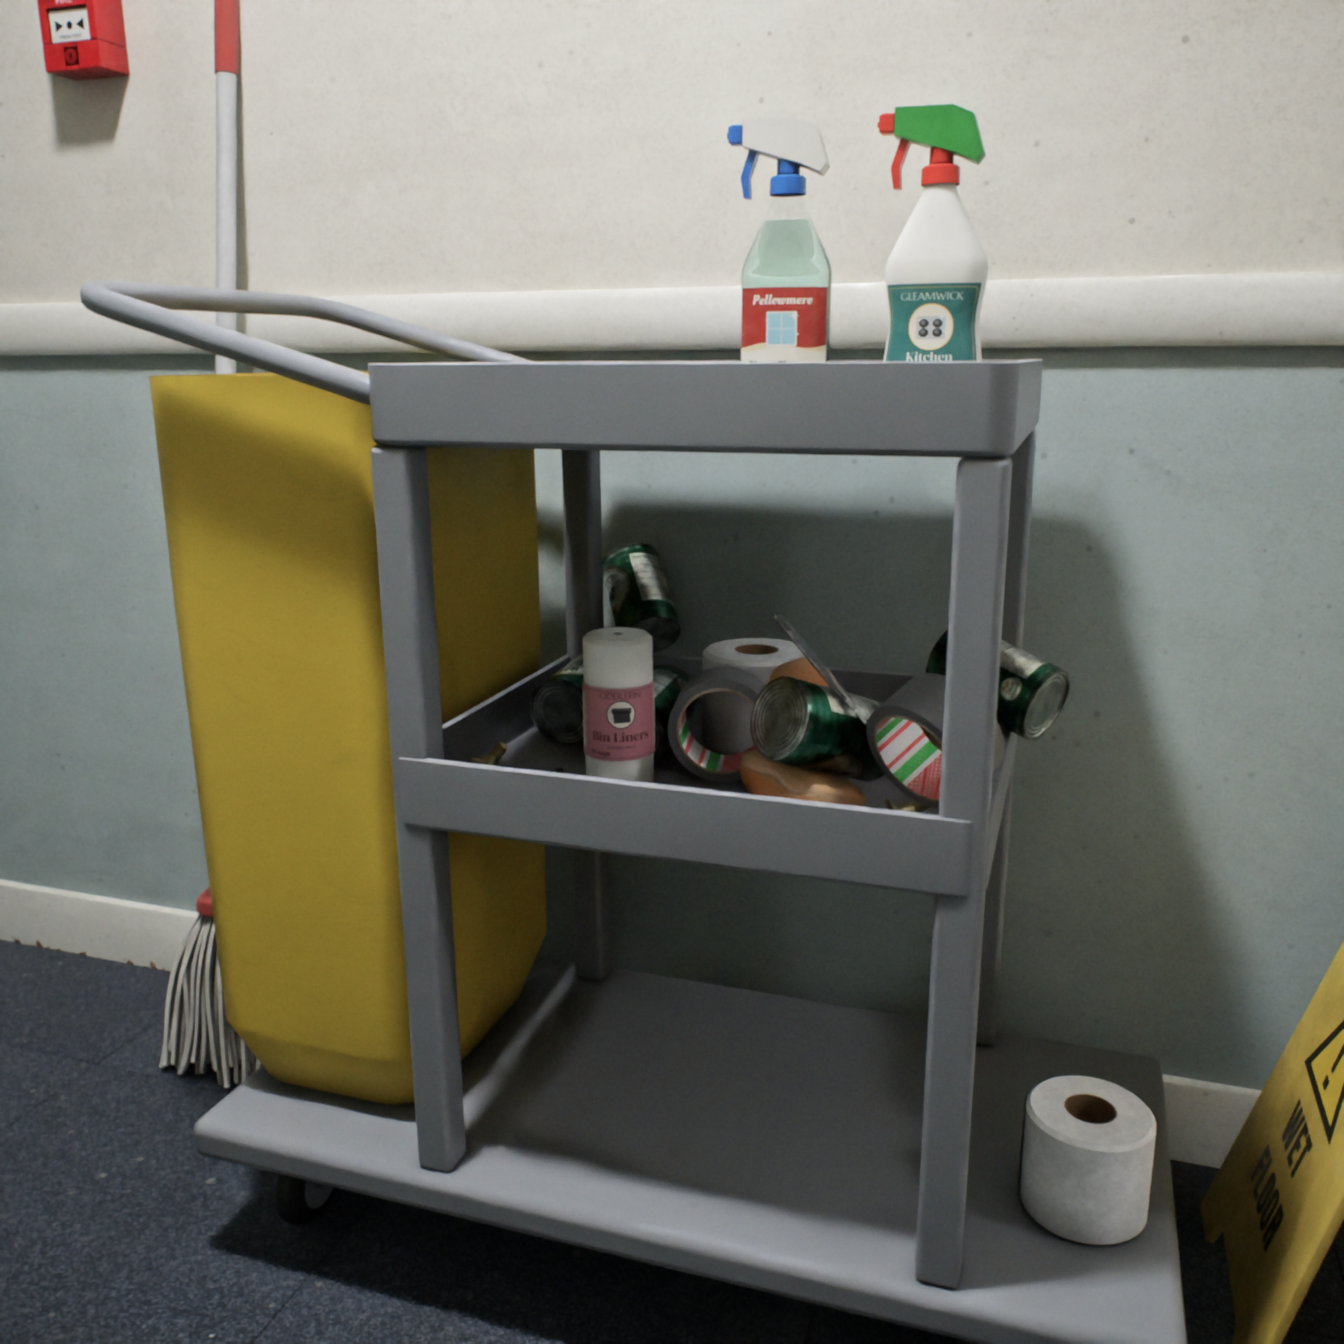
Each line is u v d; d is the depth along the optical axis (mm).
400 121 1417
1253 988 1338
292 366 990
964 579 850
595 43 1323
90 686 1778
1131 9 1154
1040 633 1320
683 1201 1099
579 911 1469
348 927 1162
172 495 1105
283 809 1152
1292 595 1231
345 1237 1284
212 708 1149
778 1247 1041
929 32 1215
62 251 1612
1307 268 1158
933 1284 999
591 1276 1227
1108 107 1180
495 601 1241
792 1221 1073
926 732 1178
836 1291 1012
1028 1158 1069
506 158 1386
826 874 936
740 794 947
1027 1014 1430
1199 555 1250
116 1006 1745
